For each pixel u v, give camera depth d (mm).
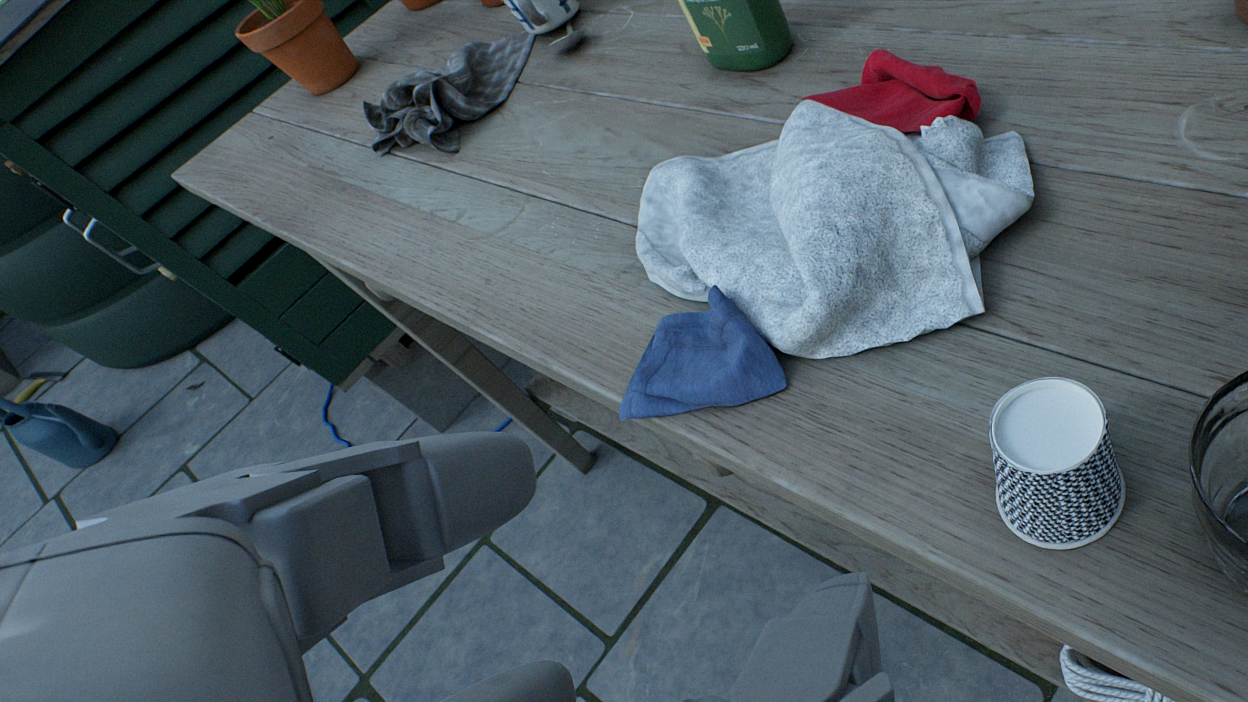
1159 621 321
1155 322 406
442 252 685
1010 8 620
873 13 685
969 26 624
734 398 459
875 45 653
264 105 1075
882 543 399
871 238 452
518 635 1481
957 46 613
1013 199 451
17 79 1138
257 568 85
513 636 1483
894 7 680
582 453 1639
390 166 825
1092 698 834
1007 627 954
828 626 110
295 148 943
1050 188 488
